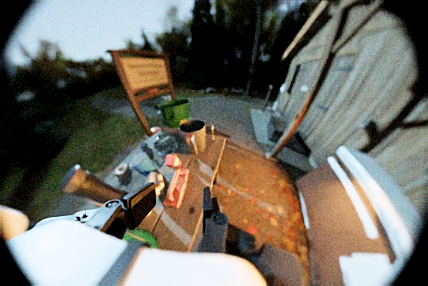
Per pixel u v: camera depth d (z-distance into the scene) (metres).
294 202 0.788
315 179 0.661
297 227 0.573
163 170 0.382
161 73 1.371
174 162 0.366
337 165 0.449
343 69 0.530
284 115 2.528
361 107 0.400
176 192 0.273
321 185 0.565
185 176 0.324
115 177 0.320
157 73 1.288
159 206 0.259
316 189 0.609
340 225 0.249
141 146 0.457
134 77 0.934
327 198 0.455
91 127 2.583
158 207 0.256
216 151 0.485
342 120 0.689
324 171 0.575
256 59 3.773
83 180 0.105
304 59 1.355
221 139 0.567
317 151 1.133
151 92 1.332
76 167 0.099
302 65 1.488
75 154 1.246
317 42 0.831
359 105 0.422
